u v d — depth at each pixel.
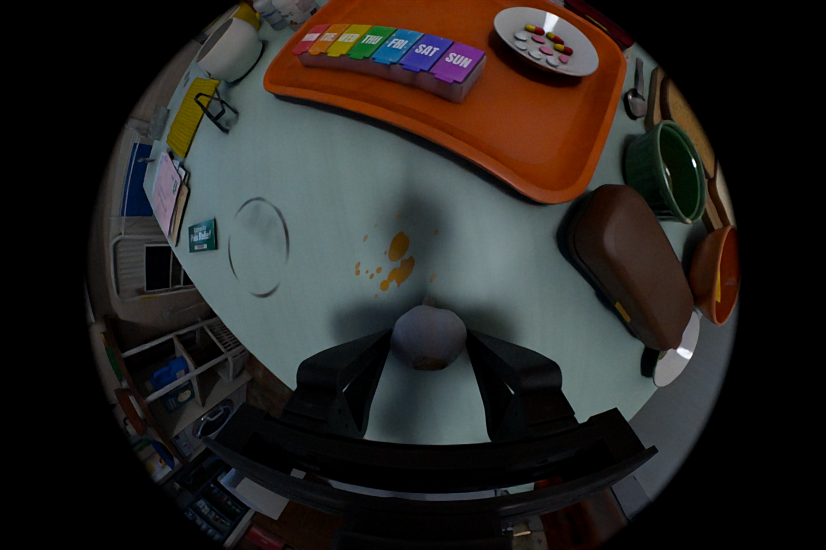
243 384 1.147
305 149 0.142
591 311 0.131
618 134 0.096
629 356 0.129
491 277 0.140
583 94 0.092
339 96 0.109
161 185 0.176
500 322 0.145
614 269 0.085
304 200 0.151
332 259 0.156
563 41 0.070
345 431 0.067
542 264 0.132
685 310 0.071
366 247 0.150
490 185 0.128
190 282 0.794
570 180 0.102
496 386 0.095
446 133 0.107
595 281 0.115
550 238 0.128
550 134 0.108
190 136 0.155
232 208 0.166
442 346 0.109
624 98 0.082
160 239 0.533
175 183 0.166
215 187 0.166
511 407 0.064
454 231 0.138
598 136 0.086
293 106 0.136
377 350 0.110
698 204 0.059
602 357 0.135
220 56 0.081
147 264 0.489
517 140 0.114
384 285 0.153
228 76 0.115
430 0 0.087
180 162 0.174
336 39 0.091
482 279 0.141
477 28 0.092
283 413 0.055
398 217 0.142
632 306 0.090
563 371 0.143
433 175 0.133
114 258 0.306
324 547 0.771
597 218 0.086
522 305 0.140
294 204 0.153
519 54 0.082
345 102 0.110
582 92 0.092
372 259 0.151
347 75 0.120
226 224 0.171
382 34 0.086
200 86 0.132
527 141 0.113
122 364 0.299
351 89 0.123
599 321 0.130
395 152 0.134
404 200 0.140
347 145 0.137
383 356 0.121
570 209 0.121
